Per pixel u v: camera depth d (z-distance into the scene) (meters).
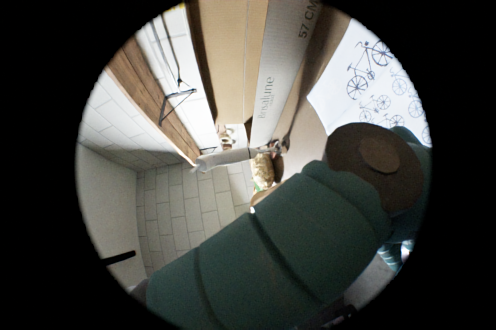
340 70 0.134
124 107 0.503
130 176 1.174
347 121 0.150
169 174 1.367
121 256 0.659
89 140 0.525
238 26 0.214
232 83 0.397
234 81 0.390
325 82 0.170
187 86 0.575
